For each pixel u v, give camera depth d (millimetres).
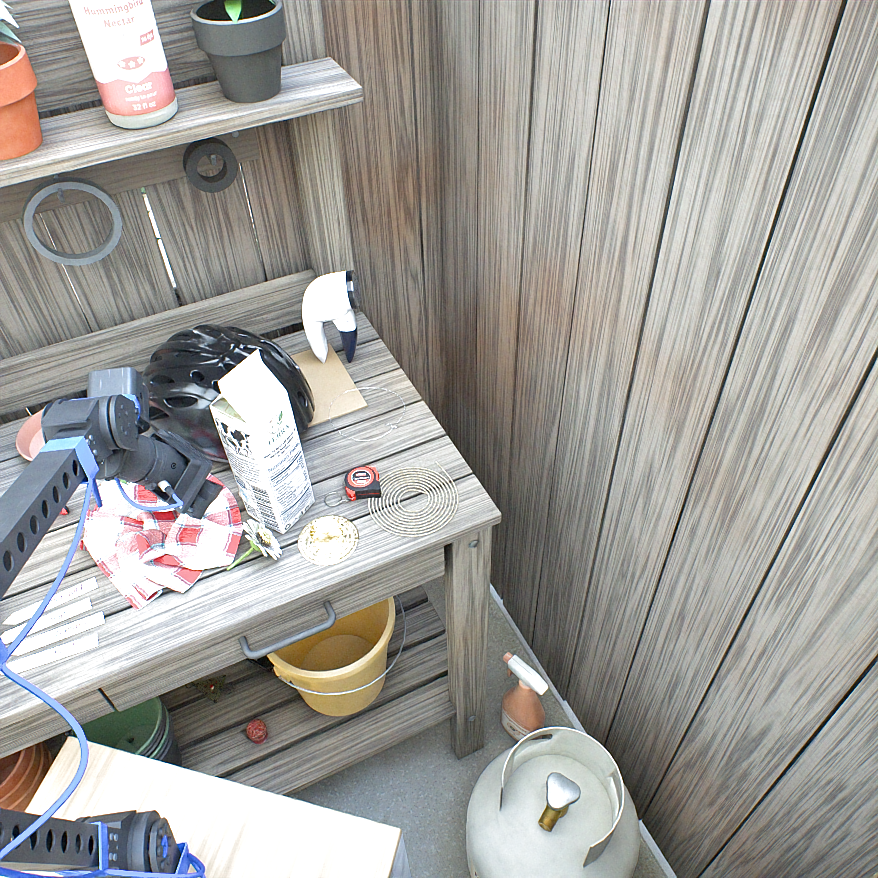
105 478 876
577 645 1560
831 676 855
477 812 1339
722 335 831
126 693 995
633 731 1427
